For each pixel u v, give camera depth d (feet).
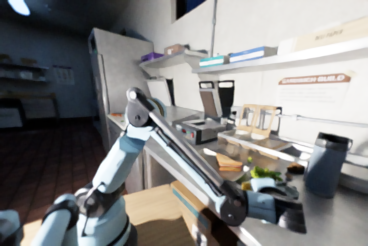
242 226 1.552
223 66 3.305
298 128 3.210
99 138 12.492
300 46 2.416
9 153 9.892
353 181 2.176
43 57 15.794
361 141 2.637
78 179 7.134
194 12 5.215
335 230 1.624
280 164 2.824
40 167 8.222
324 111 2.888
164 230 1.692
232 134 3.828
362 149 2.644
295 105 3.185
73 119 17.961
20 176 7.532
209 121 4.380
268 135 3.336
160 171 4.604
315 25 2.885
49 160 8.918
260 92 3.718
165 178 4.783
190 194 3.725
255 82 3.787
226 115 4.629
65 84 16.987
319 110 2.935
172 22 6.435
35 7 11.774
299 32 3.052
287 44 2.532
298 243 1.452
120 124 5.184
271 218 0.922
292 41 2.482
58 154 9.638
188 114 5.048
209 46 4.847
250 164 2.772
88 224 1.165
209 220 3.057
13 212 0.584
